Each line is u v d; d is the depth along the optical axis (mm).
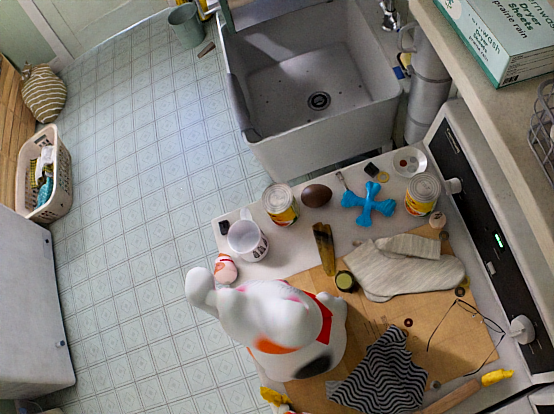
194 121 2126
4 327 1187
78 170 2001
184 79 2199
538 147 508
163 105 2145
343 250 1056
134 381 1734
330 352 870
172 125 2112
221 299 624
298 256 1044
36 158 1870
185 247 1939
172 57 2242
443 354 1001
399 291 1020
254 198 2031
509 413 975
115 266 1878
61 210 1854
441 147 1065
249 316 645
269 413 1766
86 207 1947
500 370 981
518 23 474
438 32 549
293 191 1088
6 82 1623
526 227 924
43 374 1378
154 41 2276
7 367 1115
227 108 2158
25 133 1880
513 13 479
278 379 908
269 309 651
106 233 1919
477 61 535
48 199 1795
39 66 1797
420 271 1042
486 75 532
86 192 1970
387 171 1120
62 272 1834
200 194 2017
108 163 2026
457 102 997
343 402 944
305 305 680
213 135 2109
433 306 1030
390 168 1123
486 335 1020
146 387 1734
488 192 945
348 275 993
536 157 503
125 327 1801
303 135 1246
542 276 897
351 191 1075
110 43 2268
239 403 1766
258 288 674
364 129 1377
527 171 498
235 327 640
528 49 463
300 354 795
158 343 1800
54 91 1940
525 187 495
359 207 1089
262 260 1035
